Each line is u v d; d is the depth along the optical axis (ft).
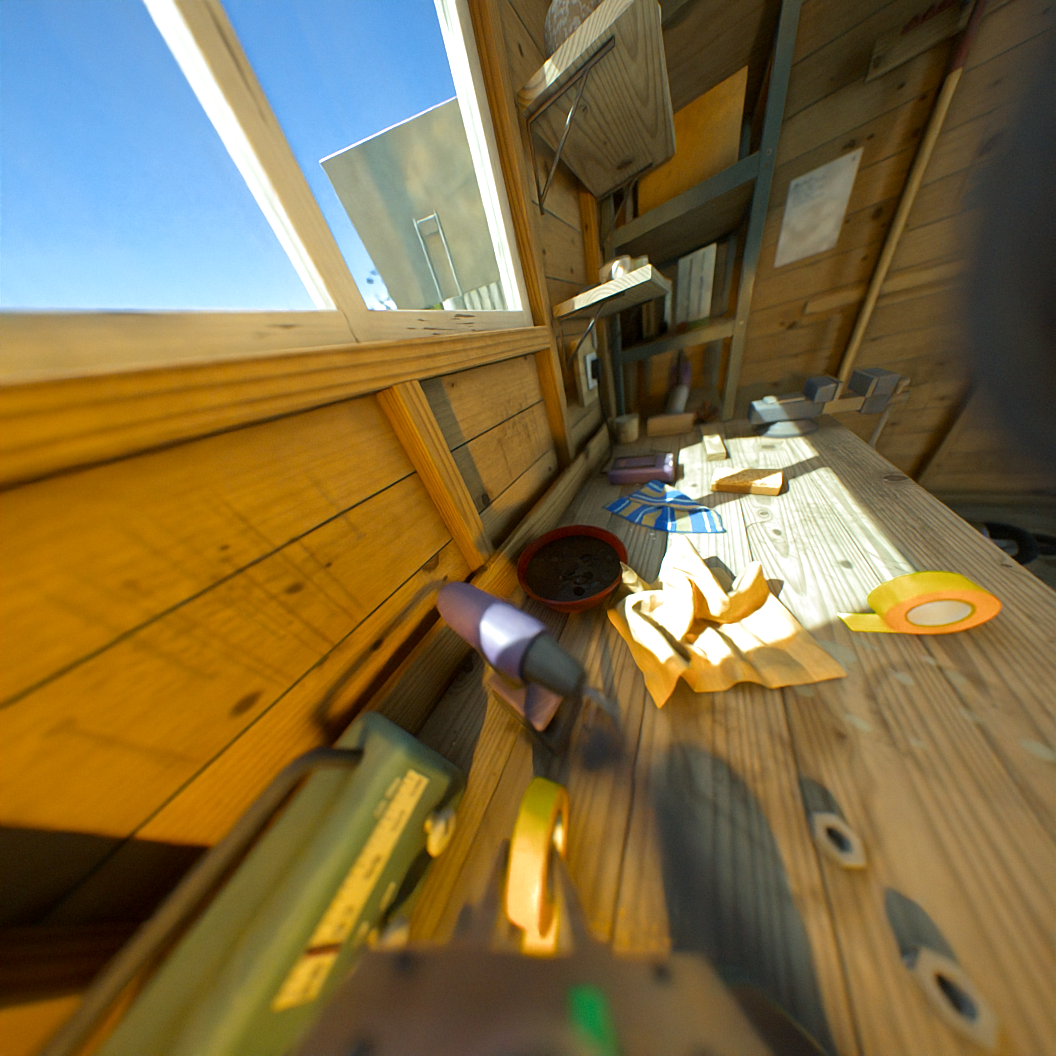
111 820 0.553
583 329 2.648
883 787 0.606
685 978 0.268
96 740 0.531
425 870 0.652
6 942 0.454
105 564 0.526
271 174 0.656
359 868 0.503
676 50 2.103
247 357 0.581
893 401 1.812
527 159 1.637
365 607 0.976
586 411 2.898
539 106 1.312
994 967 0.432
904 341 3.701
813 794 0.624
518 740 0.874
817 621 0.932
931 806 0.570
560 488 1.955
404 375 0.900
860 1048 0.413
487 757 0.857
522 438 1.818
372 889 0.529
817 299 3.717
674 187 2.281
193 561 0.622
